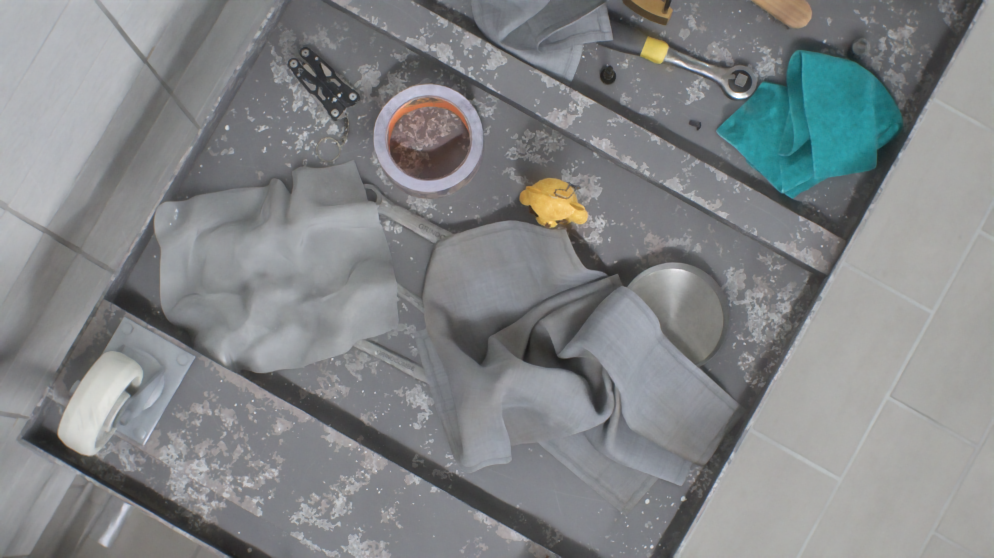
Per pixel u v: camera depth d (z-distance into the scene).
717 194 2.172
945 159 3.221
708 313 2.190
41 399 2.127
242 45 2.597
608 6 2.222
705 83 2.214
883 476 3.174
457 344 2.166
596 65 2.215
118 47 2.098
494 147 2.207
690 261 2.196
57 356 2.554
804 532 3.166
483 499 2.171
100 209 2.372
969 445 3.180
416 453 2.176
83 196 2.274
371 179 2.203
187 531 2.130
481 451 2.131
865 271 3.204
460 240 2.180
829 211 2.202
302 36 2.217
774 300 2.192
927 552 3.163
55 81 1.963
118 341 2.129
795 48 2.218
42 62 1.896
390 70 2.214
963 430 3.181
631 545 2.167
